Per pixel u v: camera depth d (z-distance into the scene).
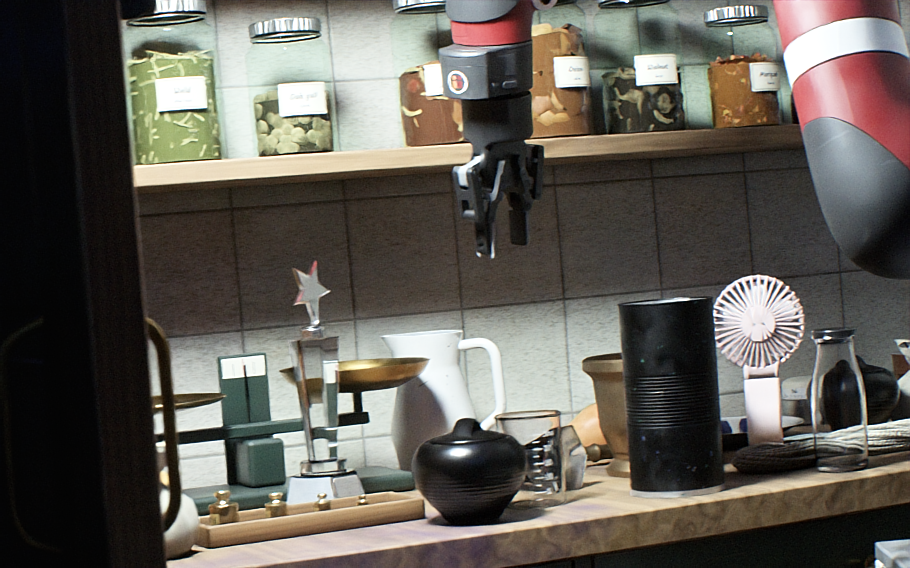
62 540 1.385
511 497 1.940
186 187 2.321
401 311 2.520
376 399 2.512
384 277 2.514
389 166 2.271
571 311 2.583
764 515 1.968
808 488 1.981
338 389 2.233
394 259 2.518
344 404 2.501
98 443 1.274
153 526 1.281
